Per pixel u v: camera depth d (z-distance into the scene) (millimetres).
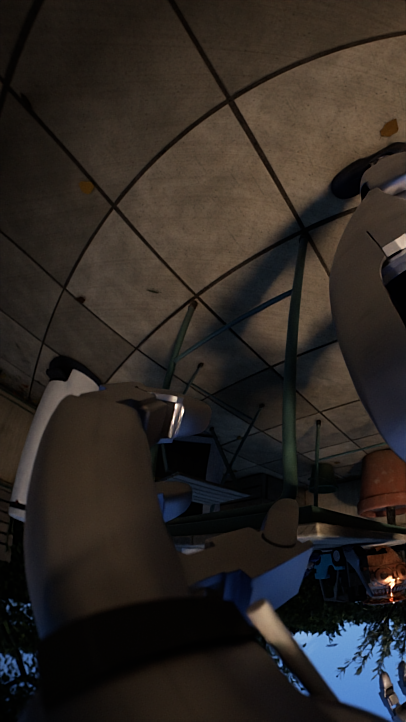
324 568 429
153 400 85
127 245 341
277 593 79
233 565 63
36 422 364
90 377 624
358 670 1193
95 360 592
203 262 506
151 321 591
